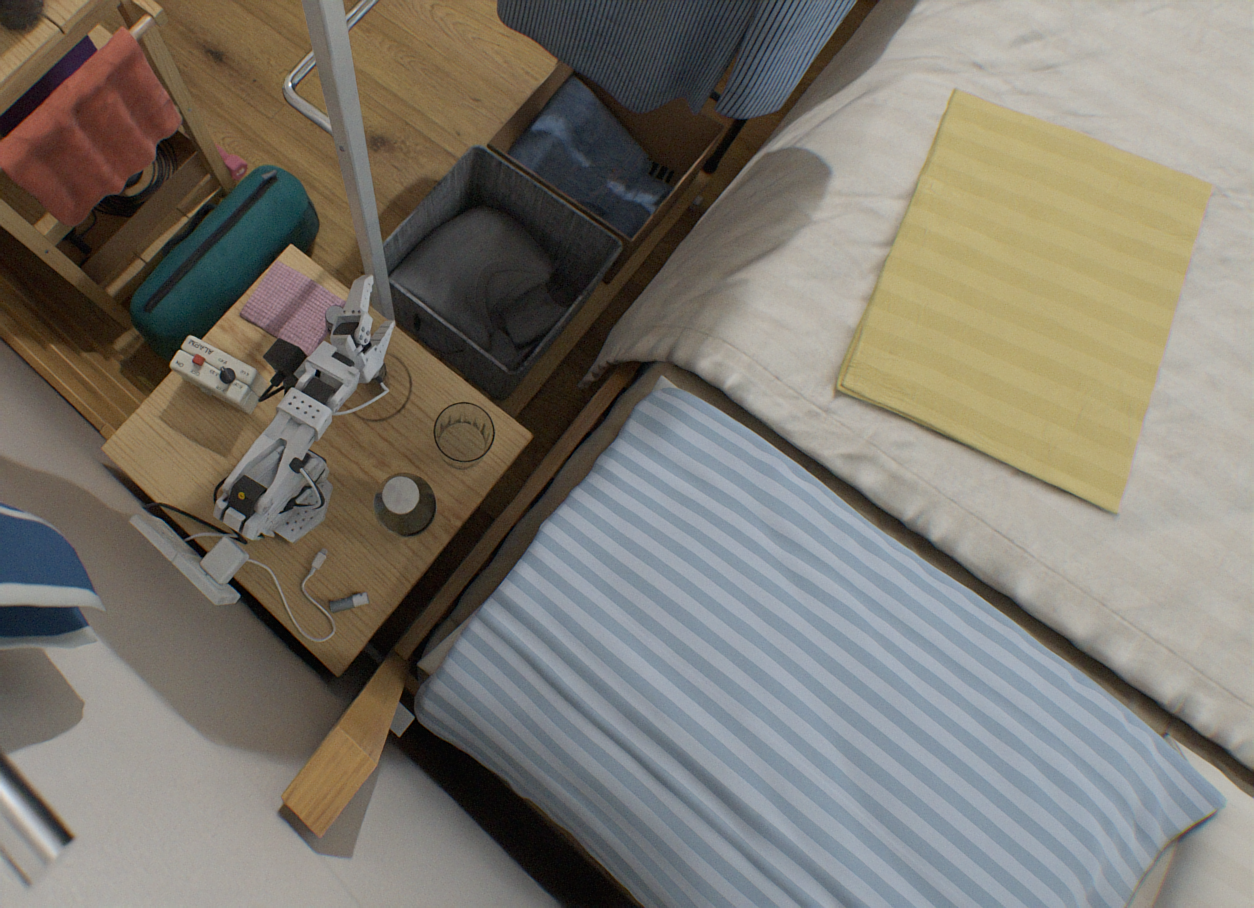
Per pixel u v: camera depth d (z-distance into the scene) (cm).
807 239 99.6
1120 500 87.6
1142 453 89.5
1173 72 103.2
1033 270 96.0
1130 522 87.5
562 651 80.3
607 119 149.8
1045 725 74.4
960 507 90.0
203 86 183.8
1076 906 73.3
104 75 107.8
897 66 108.6
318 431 78.5
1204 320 93.3
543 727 79.6
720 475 84.9
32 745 35.1
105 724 42.1
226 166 172.0
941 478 90.8
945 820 71.2
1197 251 95.8
